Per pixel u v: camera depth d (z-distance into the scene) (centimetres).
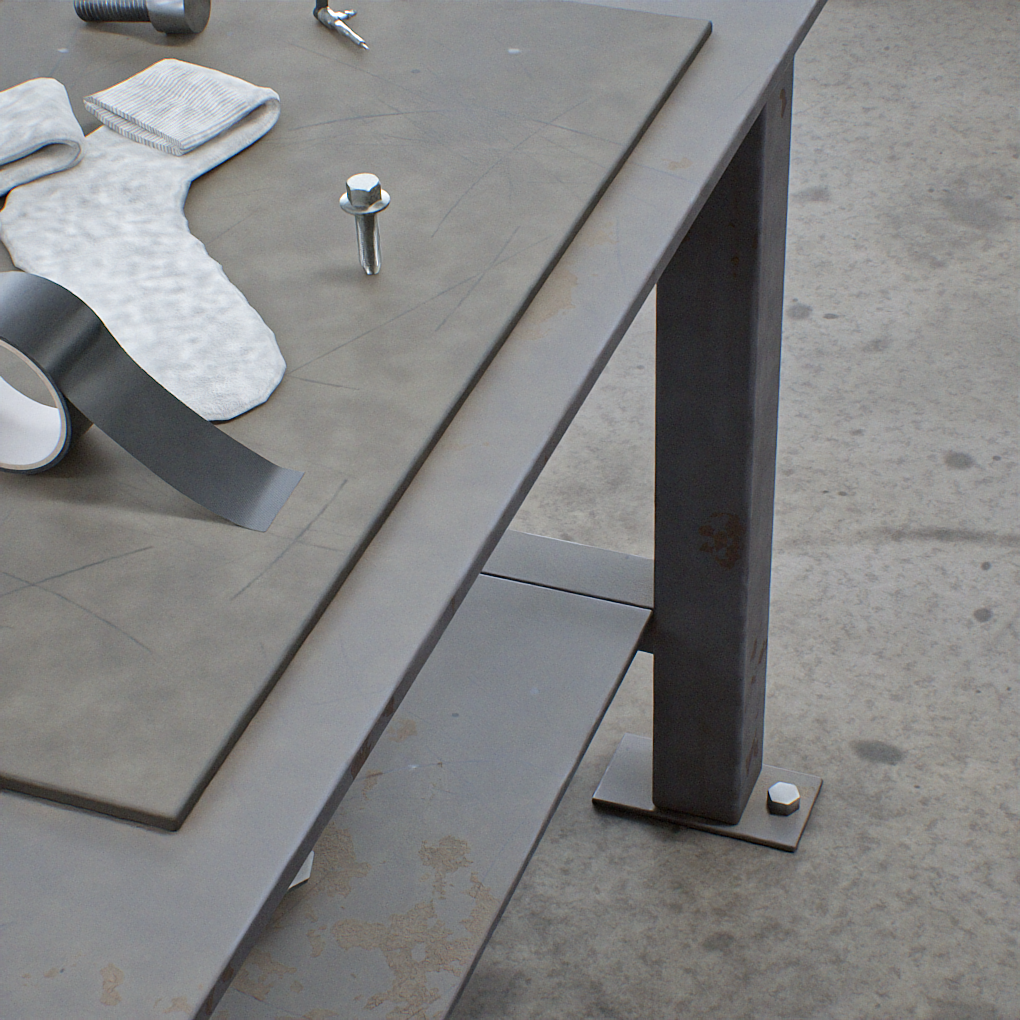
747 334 141.2
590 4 128.0
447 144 117.3
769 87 123.1
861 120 240.6
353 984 134.0
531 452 99.4
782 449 199.7
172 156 115.7
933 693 176.6
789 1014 154.2
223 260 110.0
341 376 102.7
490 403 102.2
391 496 96.3
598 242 111.6
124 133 117.4
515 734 148.8
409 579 93.5
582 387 103.1
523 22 126.7
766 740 173.4
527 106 119.9
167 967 78.8
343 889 139.4
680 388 145.3
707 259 139.1
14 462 97.9
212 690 87.8
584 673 152.9
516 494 97.6
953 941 158.4
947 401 204.1
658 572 154.7
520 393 102.6
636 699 177.2
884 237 224.0
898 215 226.8
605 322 106.5
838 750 172.4
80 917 80.6
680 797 166.2
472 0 128.8
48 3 130.2
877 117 241.0
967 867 163.4
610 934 159.8
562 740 148.3
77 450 99.3
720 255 138.6
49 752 85.6
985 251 221.6
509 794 144.9
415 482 98.2
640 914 161.1
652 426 202.7
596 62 123.1
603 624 156.4
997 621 182.4
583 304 107.7
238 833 83.3
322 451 98.6
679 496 150.3
